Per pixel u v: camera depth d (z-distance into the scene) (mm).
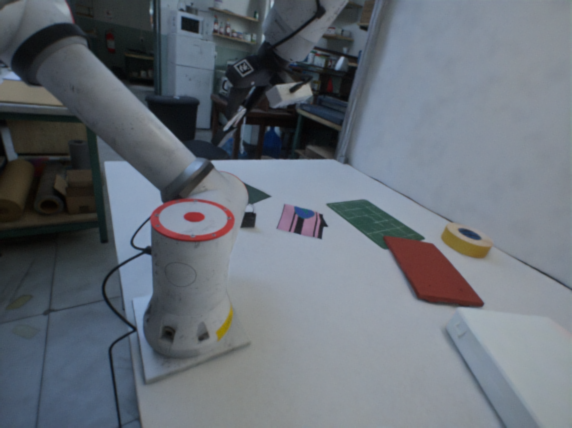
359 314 619
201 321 445
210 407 407
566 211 871
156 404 398
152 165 485
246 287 627
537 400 439
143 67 7175
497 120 1001
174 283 403
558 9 845
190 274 397
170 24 3942
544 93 890
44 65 419
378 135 1416
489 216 1043
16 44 397
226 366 464
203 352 461
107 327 1255
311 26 385
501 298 765
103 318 1289
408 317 638
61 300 1330
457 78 1099
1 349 1096
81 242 1695
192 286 408
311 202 1076
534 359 510
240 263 694
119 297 1405
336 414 430
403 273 783
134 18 6644
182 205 443
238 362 474
